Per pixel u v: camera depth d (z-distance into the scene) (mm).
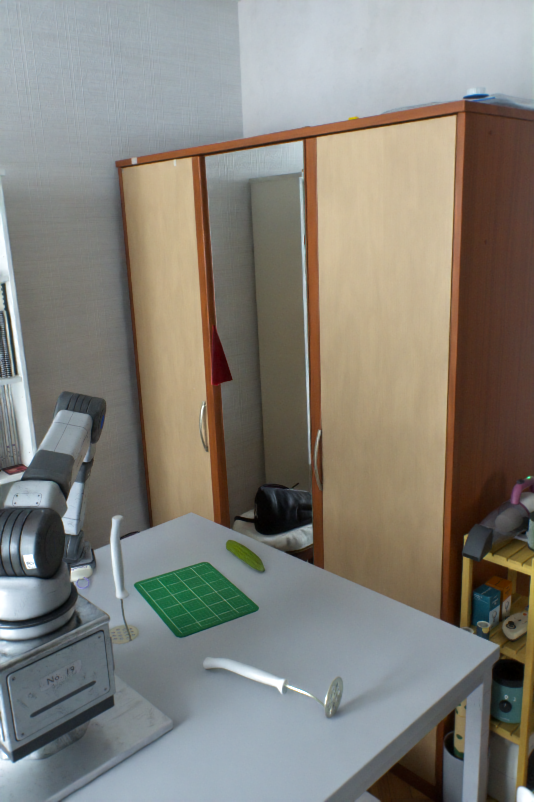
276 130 2921
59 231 2558
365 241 1842
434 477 1836
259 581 1808
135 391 2904
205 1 2822
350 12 2535
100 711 1232
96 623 1186
